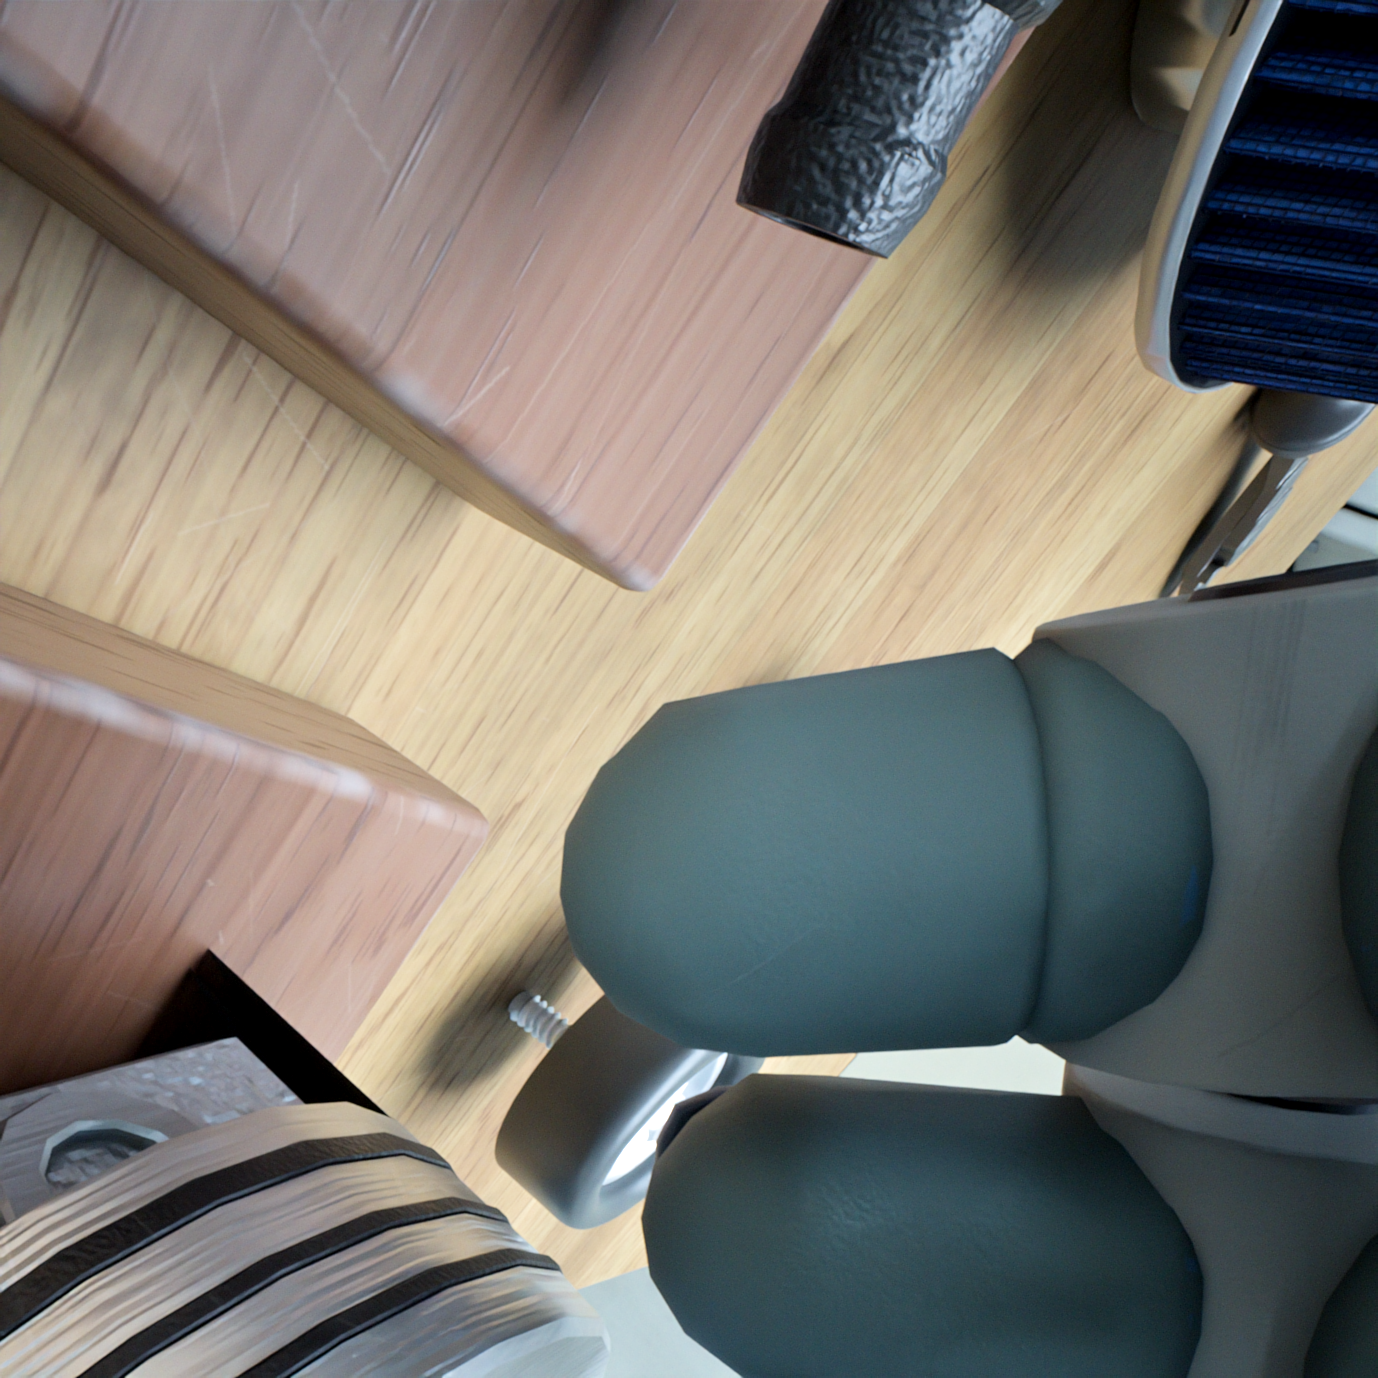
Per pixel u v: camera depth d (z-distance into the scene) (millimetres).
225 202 83
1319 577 62
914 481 239
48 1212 87
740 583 223
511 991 278
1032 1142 81
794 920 69
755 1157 87
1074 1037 70
